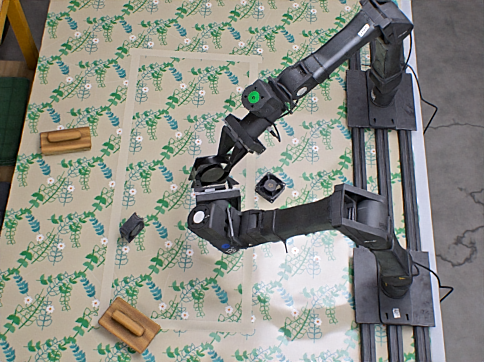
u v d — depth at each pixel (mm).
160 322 1586
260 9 2026
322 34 1994
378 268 1622
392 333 1569
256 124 1519
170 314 1596
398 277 1481
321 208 1282
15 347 1547
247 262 1663
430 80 2843
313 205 1301
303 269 1661
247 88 1459
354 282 1615
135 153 1787
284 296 1628
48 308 1590
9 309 1585
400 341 1561
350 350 1577
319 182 1772
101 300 1604
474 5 3039
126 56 1926
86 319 1582
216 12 2013
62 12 1987
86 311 1591
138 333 1518
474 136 2728
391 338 1563
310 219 1292
